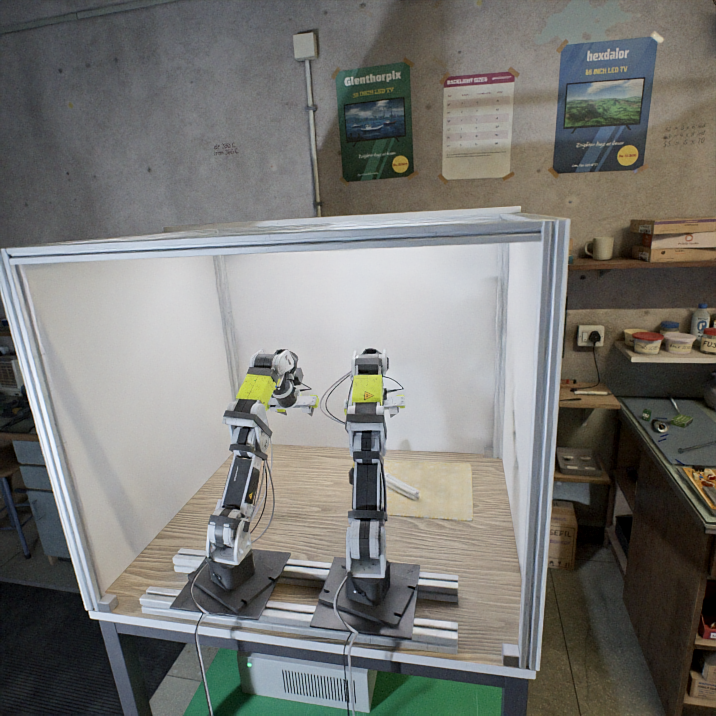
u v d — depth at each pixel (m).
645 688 1.692
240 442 1.119
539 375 0.736
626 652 1.832
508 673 0.910
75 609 2.195
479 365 1.603
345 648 0.973
